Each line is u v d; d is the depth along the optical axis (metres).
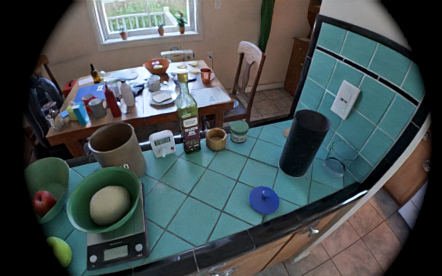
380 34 0.407
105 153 0.436
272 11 2.128
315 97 0.690
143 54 2.036
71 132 0.957
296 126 0.484
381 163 0.485
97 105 0.994
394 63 0.394
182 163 0.610
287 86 2.908
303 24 2.485
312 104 0.713
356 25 0.464
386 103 0.442
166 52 1.985
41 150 1.193
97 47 1.784
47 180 0.495
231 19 2.129
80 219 0.380
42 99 1.068
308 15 2.314
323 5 0.555
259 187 0.542
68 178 0.462
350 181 0.580
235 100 1.719
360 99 0.515
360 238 1.283
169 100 1.204
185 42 2.123
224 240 0.434
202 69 1.401
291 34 2.532
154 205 0.495
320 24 0.579
